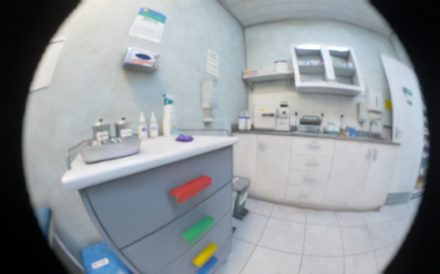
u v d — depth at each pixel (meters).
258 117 1.302
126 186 0.176
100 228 0.110
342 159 0.862
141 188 0.204
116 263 0.205
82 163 0.131
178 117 0.823
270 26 1.375
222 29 1.128
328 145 0.937
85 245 0.182
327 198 0.966
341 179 0.874
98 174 0.119
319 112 1.327
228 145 0.458
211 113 1.137
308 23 1.018
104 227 0.118
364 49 0.599
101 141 0.233
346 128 1.066
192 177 0.332
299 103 1.463
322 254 0.497
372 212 0.579
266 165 1.319
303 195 1.121
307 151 1.064
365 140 0.680
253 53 1.658
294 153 1.139
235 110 1.541
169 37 0.616
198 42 0.861
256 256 0.669
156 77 0.626
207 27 0.910
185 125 0.886
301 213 1.090
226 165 0.489
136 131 0.573
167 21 0.546
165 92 0.705
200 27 0.834
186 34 0.731
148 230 0.205
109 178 0.136
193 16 0.723
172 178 0.274
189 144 0.351
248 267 0.574
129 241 0.157
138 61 0.448
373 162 0.632
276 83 1.584
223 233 0.515
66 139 0.224
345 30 0.675
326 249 0.526
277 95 1.608
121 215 0.157
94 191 0.118
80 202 0.261
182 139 0.388
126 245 0.147
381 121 0.744
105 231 0.120
